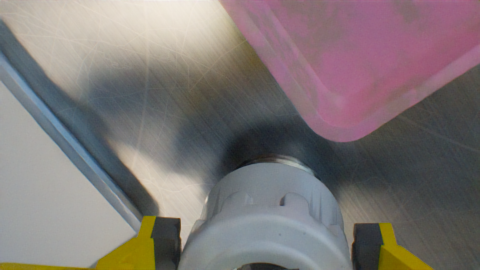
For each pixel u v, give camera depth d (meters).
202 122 0.277
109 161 0.292
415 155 0.273
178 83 0.270
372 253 0.244
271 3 0.247
